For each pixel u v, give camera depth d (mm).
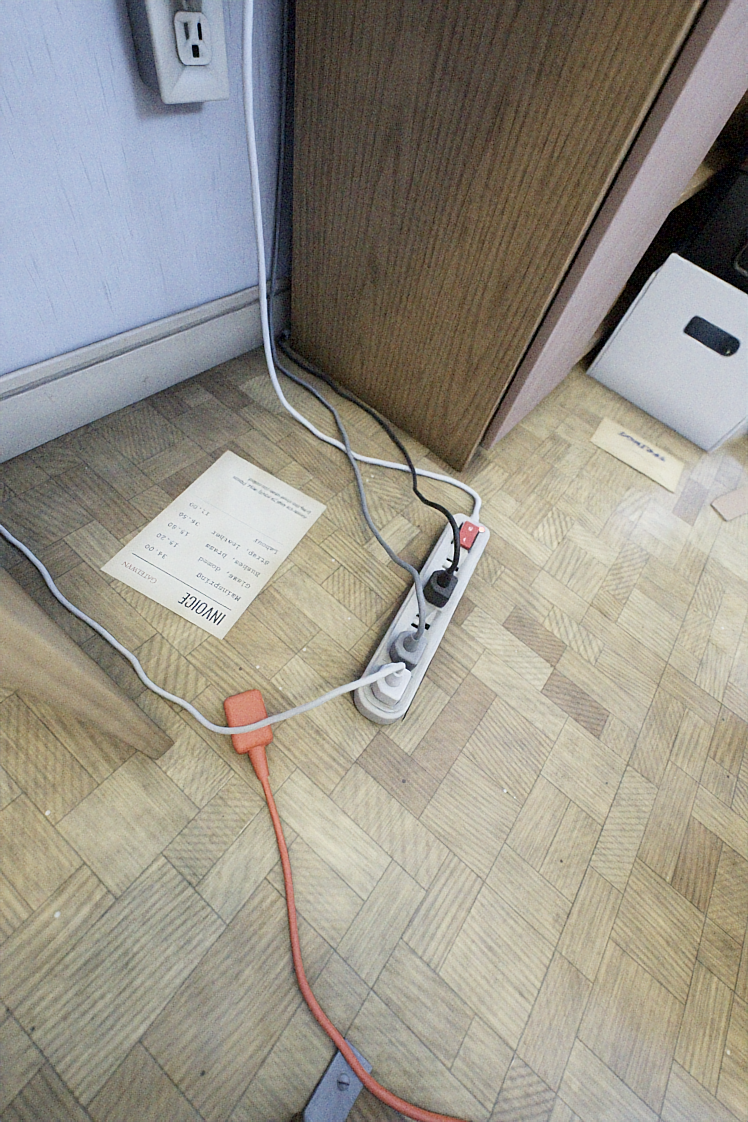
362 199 464
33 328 422
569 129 333
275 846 353
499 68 336
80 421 512
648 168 343
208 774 368
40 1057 273
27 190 358
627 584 579
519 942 356
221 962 312
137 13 333
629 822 424
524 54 323
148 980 300
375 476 579
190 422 557
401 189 434
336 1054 300
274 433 578
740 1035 357
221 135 445
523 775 424
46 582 415
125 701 279
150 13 325
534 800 415
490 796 408
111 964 300
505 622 508
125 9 337
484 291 444
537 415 725
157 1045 286
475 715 444
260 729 372
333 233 509
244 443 559
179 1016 295
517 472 643
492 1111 304
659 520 658
